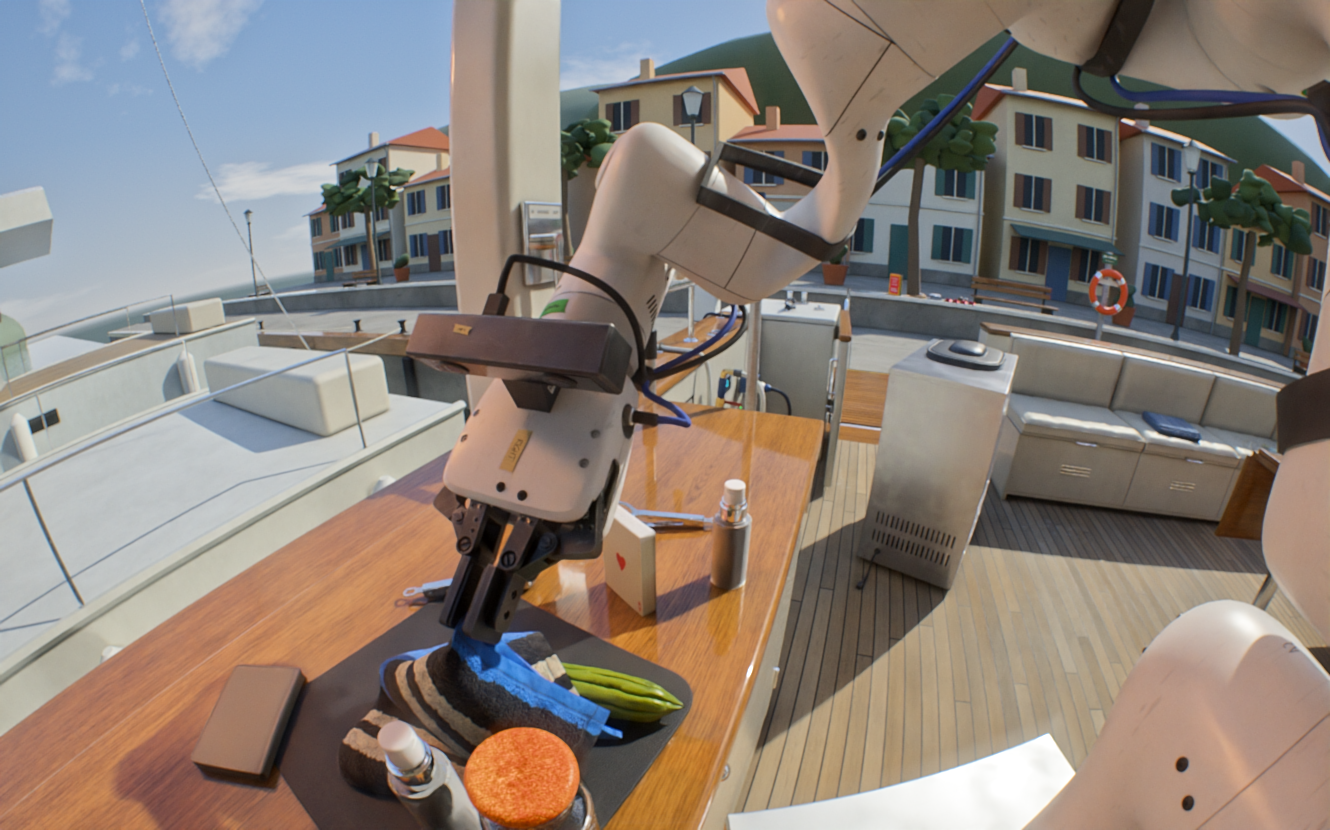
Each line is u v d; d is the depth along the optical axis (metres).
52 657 0.776
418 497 0.731
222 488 2.015
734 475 0.683
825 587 1.679
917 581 1.665
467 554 0.249
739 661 0.370
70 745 0.182
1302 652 0.063
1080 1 0.110
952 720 1.074
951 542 1.523
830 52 0.160
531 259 0.260
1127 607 1.318
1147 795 0.090
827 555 1.861
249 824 0.181
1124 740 0.112
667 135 0.263
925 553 1.603
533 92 0.690
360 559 0.478
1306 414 0.064
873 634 1.435
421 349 0.244
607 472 0.264
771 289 0.298
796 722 1.146
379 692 0.315
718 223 0.278
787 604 0.945
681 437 0.812
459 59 0.632
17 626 0.731
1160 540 1.653
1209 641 0.097
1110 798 0.109
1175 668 0.105
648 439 0.805
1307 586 0.057
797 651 1.396
